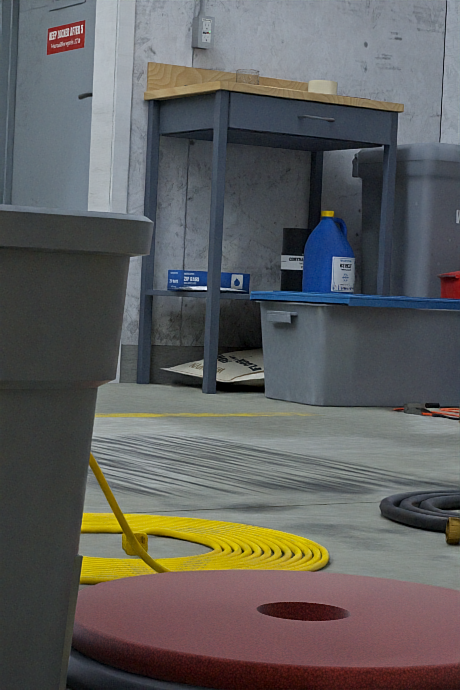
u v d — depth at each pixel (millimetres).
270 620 1402
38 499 1082
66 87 6069
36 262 1051
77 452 1098
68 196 6039
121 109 5413
